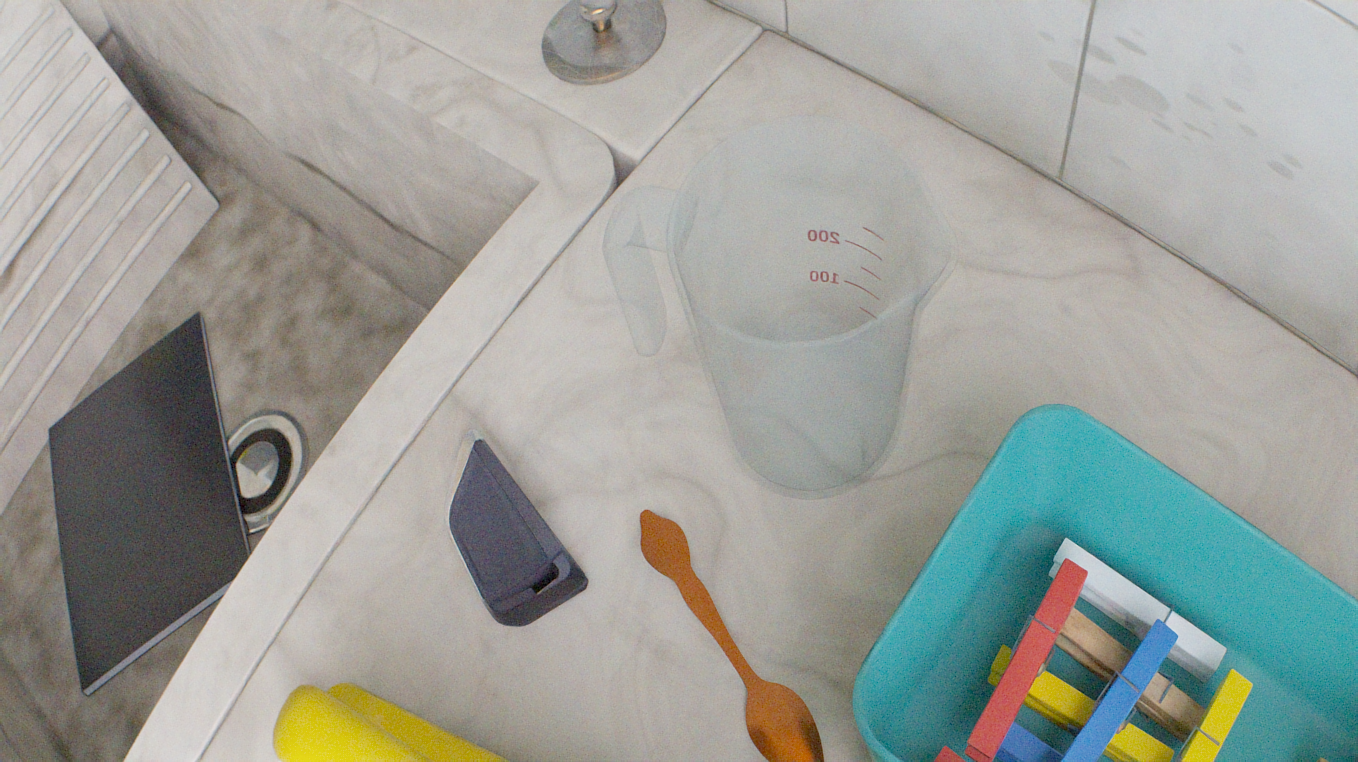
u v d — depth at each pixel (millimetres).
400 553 439
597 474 454
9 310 669
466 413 461
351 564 436
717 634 431
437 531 443
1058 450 411
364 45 537
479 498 433
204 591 668
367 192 651
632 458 457
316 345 745
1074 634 422
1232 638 432
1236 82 402
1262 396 481
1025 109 483
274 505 701
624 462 456
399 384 465
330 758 326
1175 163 456
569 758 415
